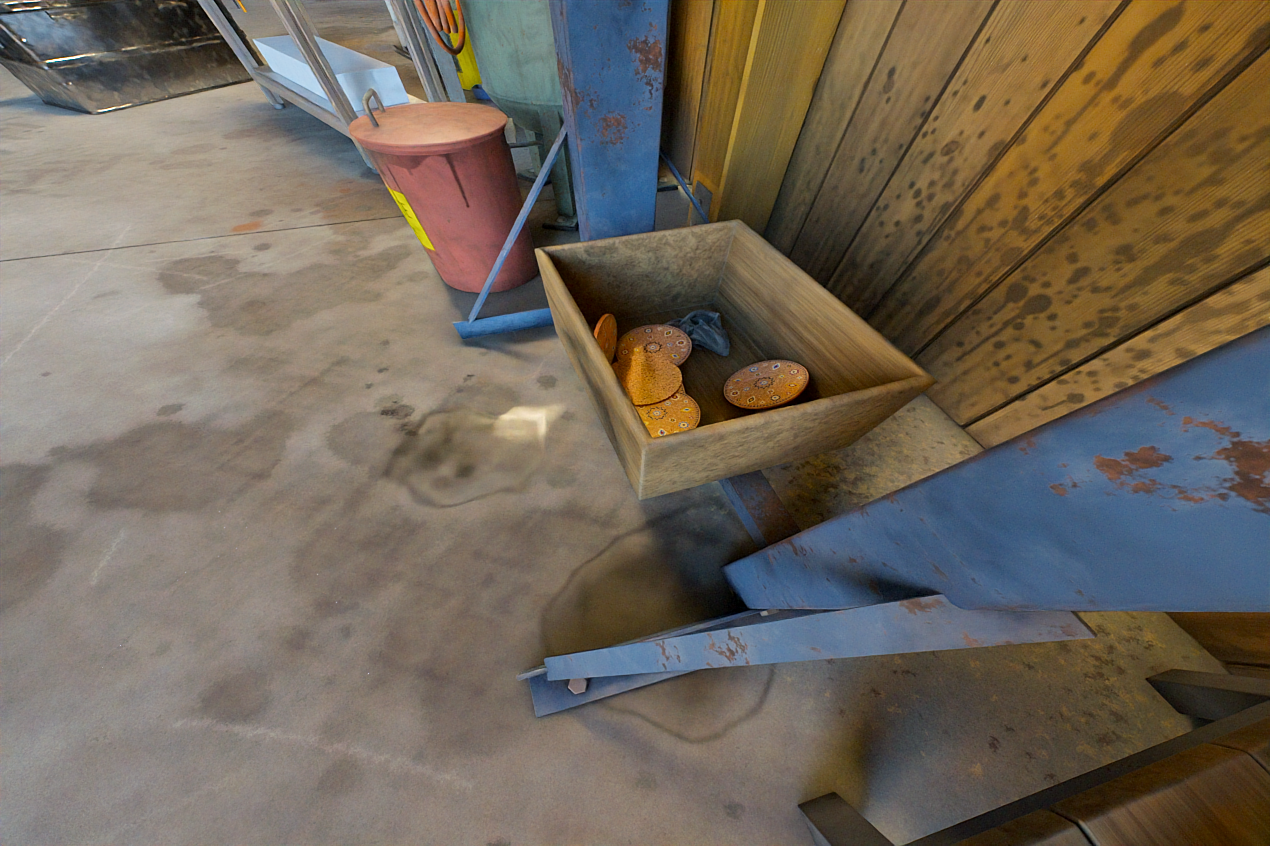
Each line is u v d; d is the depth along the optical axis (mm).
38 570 532
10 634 486
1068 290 482
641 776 407
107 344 799
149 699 446
